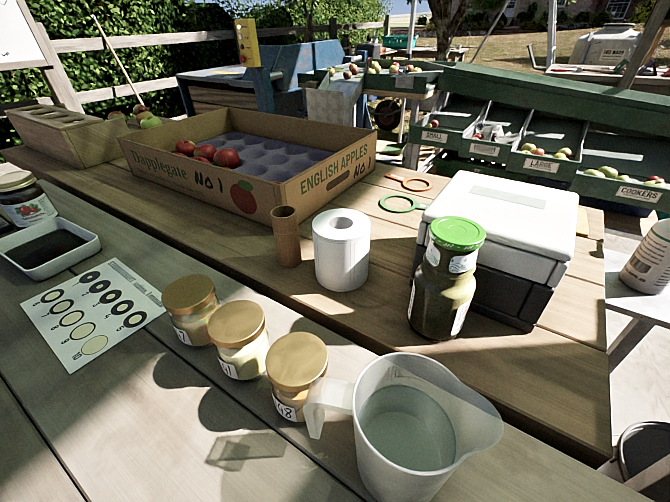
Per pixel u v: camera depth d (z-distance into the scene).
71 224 0.637
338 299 0.491
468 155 1.758
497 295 0.424
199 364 0.404
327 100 2.033
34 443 0.332
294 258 0.546
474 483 0.295
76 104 2.580
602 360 0.395
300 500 0.288
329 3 7.915
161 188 0.833
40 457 0.321
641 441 0.820
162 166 0.782
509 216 0.411
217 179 0.676
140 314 0.473
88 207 0.757
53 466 0.314
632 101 1.627
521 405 0.352
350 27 5.378
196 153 0.883
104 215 0.723
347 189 0.797
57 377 0.394
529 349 0.410
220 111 1.079
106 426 0.345
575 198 0.447
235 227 0.668
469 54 11.163
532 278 0.384
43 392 0.378
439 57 4.595
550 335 0.427
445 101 2.190
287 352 0.320
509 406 0.353
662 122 1.597
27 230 0.625
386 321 0.453
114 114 1.290
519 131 1.952
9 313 0.484
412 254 0.578
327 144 0.943
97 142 0.962
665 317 0.546
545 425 0.337
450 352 0.409
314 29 4.684
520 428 0.361
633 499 0.282
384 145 2.954
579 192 1.556
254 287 0.554
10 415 0.357
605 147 1.867
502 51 11.680
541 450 0.316
